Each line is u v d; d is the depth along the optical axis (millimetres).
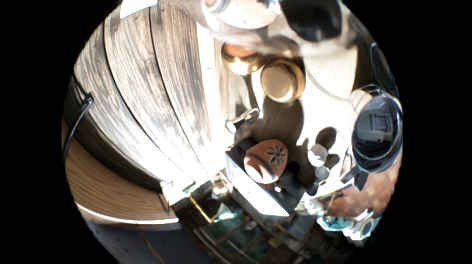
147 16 65
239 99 348
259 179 252
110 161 183
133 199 230
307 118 192
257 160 235
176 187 584
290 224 1218
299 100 188
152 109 240
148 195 355
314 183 209
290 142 267
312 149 184
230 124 298
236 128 268
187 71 245
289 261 783
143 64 150
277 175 226
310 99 166
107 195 111
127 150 230
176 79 239
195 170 616
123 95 152
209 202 1734
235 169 384
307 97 169
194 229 1451
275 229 1249
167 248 627
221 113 426
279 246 1092
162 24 109
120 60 97
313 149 181
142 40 106
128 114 188
